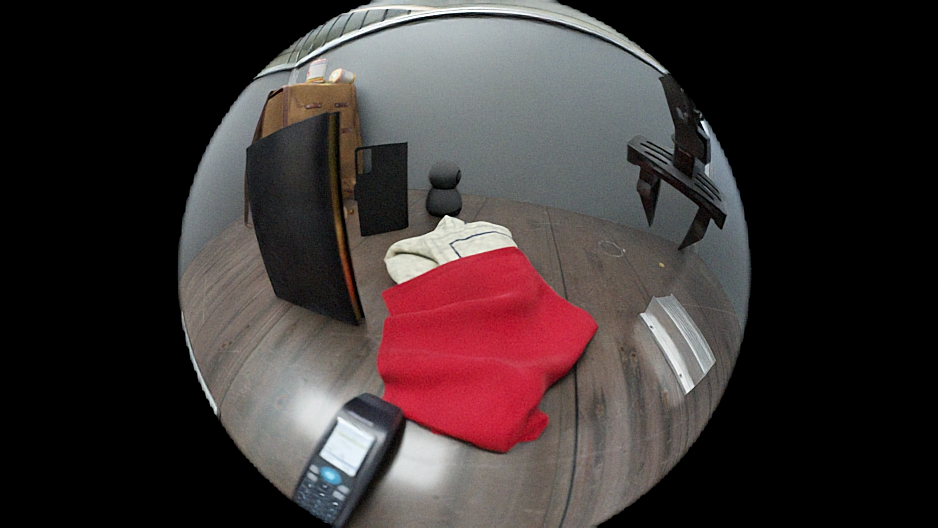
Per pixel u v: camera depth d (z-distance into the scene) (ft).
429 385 0.592
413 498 0.335
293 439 0.383
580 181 1.943
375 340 0.749
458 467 0.424
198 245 1.155
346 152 1.836
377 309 0.876
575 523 0.213
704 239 1.582
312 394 0.532
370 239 1.361
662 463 0.271
